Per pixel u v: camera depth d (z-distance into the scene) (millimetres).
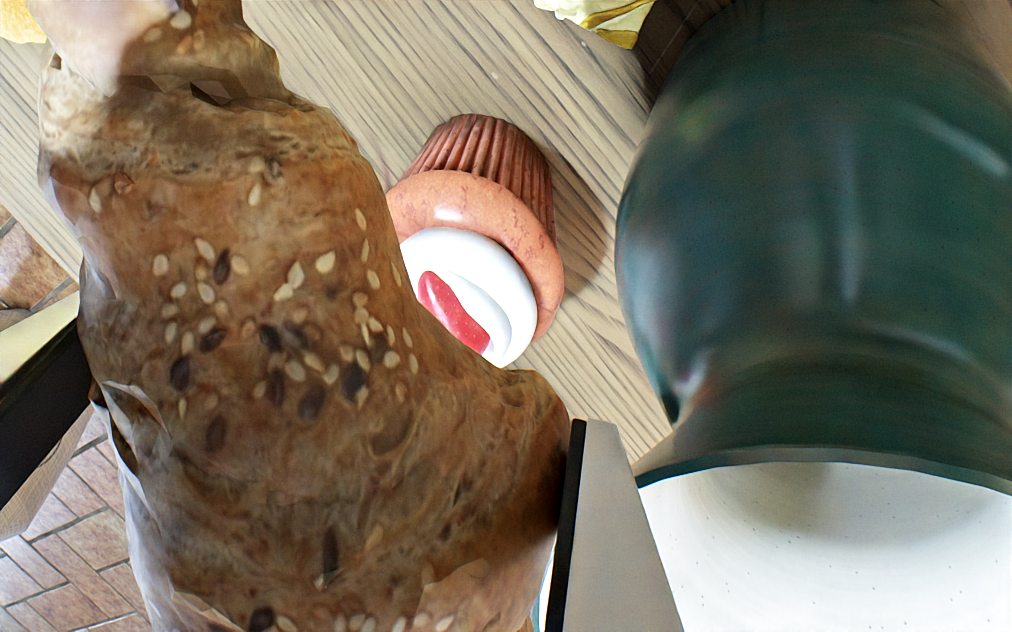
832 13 287
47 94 131
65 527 2575
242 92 129
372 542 115
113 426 132
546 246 351
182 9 126
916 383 218
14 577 2871
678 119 291
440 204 350
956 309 233
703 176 274
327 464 117
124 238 122
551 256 352
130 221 122
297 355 119
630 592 102
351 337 120
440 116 398
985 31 302
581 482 119
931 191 243
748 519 286
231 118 124
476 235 345
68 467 2394
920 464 174
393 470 118
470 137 377
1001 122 252
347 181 127
